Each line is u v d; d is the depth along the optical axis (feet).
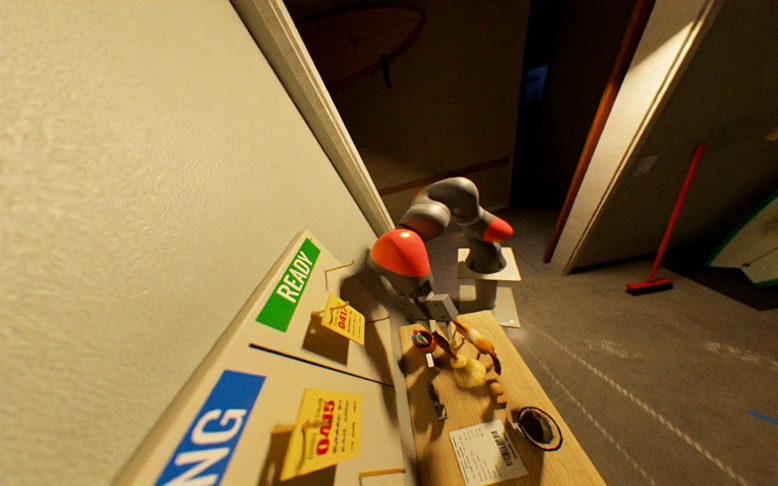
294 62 1.872
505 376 1.833
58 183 0.413
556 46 7.618
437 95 6.141
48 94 0.449
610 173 3.295
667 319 4.065
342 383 0.946
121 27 0.669
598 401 3.306
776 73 2.419
